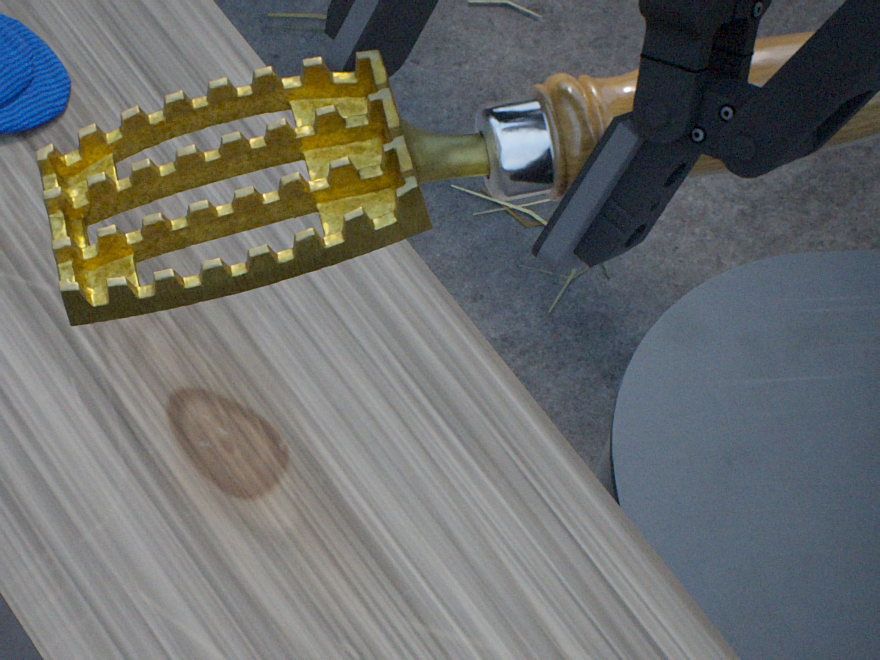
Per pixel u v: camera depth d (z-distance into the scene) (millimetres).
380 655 684
